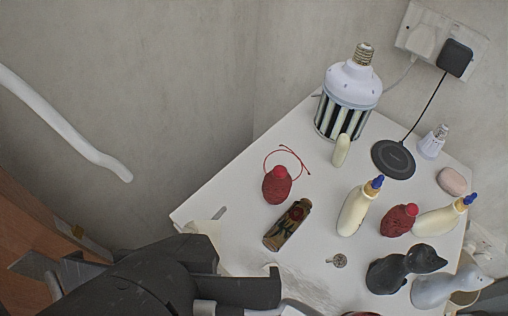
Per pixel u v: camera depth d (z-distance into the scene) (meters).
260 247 0.286
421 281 0.239
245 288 0.118
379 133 0.433
